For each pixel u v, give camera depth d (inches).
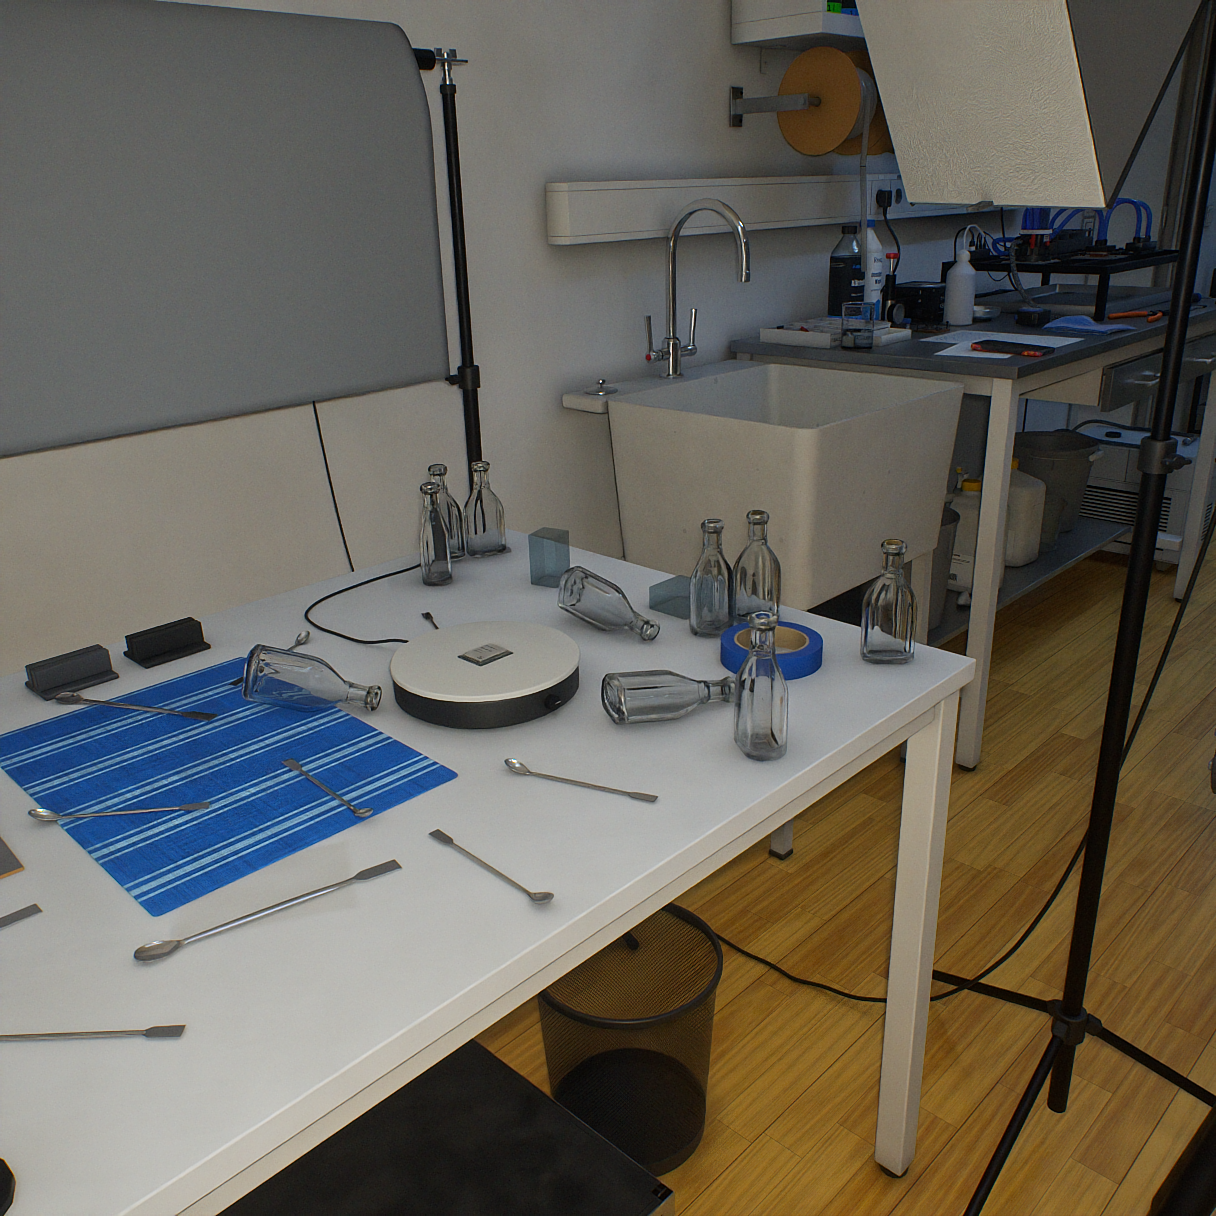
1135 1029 67.52
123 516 65.23
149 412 53.84
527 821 36.61
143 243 51.78
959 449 140.56
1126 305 112.66
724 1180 58.15
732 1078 64.73
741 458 76.64
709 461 78.79
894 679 46.14
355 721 43.72
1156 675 53.69
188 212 52.92
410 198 61.51
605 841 35.37
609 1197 48.19
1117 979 71.73
